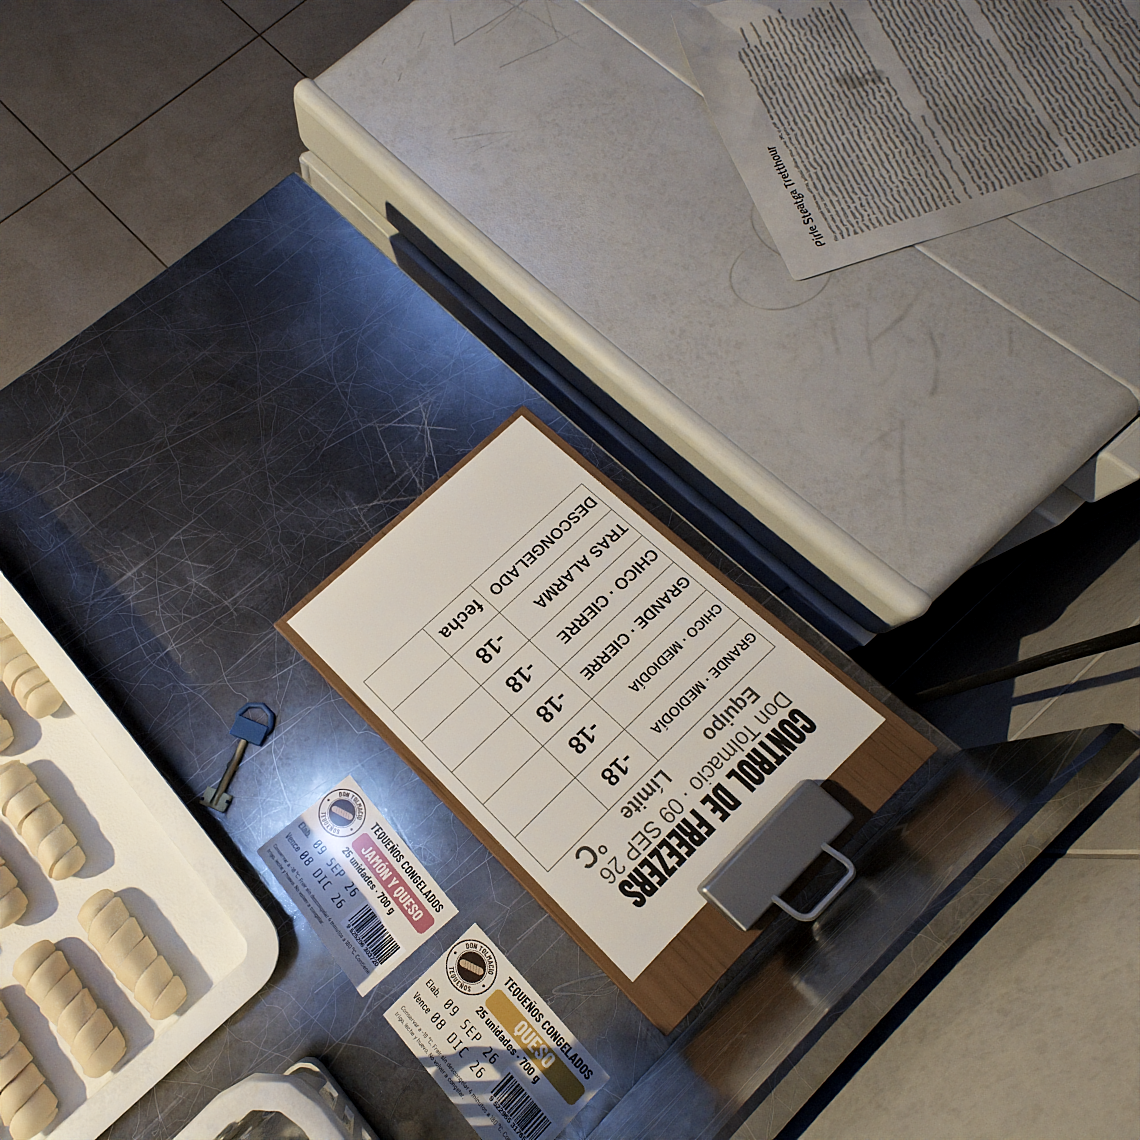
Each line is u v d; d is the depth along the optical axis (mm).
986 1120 274
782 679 468
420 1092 423
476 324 668
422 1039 429
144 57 1775
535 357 646
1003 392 548
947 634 786
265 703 482
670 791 454
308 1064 406
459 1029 429
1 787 450
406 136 629
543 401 529
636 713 466
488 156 620
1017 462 535
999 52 619
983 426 543
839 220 588
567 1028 428
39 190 1695
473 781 460
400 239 681
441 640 483
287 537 511
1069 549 732
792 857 431
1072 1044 274
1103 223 578
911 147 602
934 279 574
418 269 681
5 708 484
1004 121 603
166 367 548
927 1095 302
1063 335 557
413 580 495
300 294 560
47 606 505
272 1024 435
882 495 533
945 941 341
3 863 452
